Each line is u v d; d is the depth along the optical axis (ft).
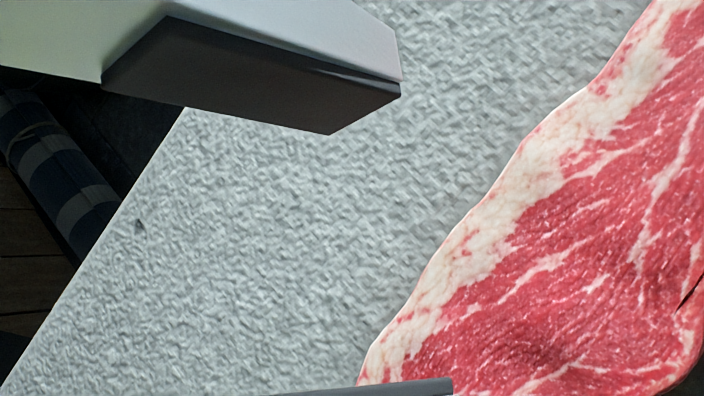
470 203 0.456
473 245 0.420
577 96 0.395
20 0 0.211
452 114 0.465
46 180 4.719
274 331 0.527
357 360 0.492
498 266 0.411
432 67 0.474
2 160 5.614
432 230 0.468
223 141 0.561
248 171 0.547
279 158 0.533
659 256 0.366
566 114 0.397
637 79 0.380
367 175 0.495
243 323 0.542
